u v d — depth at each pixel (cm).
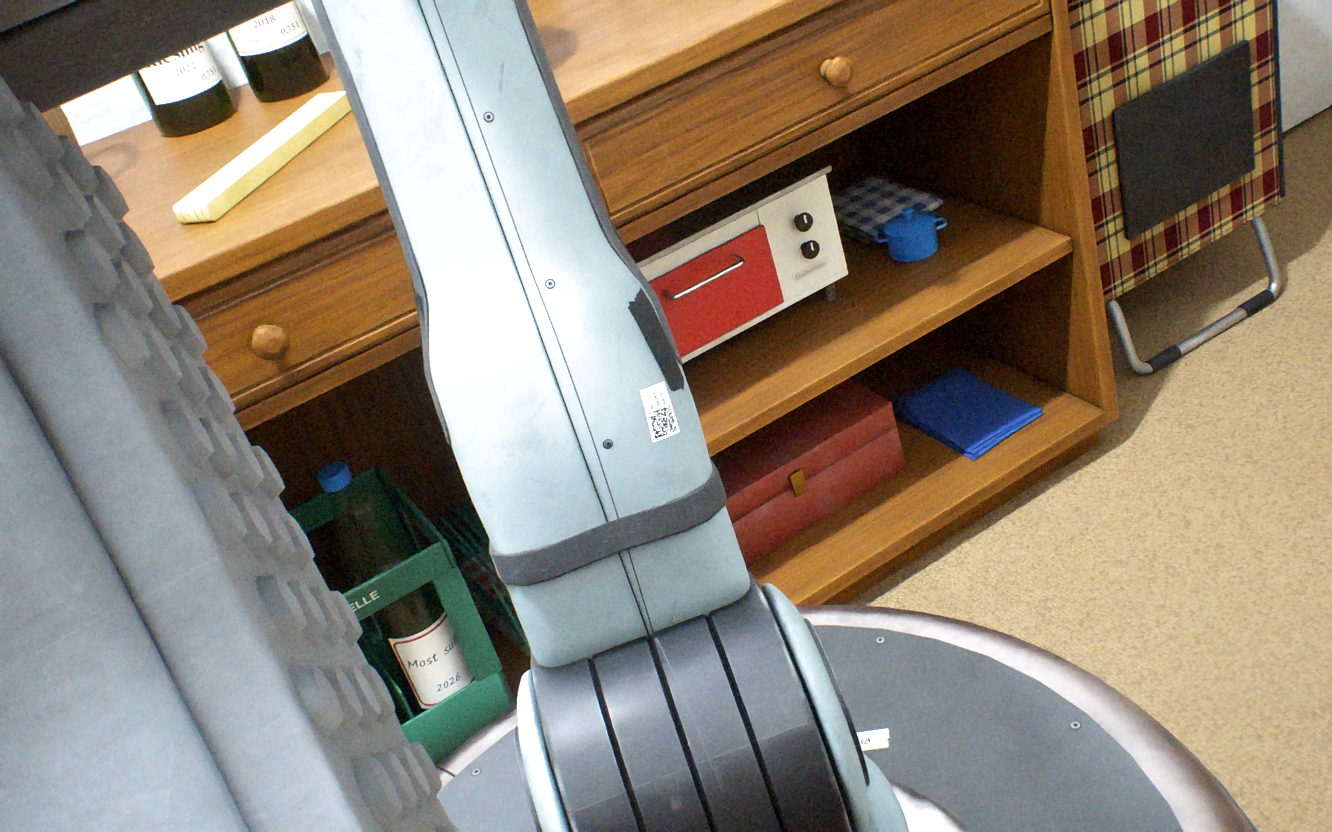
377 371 172.5
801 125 141.2
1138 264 189.9
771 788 61.2
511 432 60.2
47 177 6.2
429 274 61.0
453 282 60.3
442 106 59.0
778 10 134.6
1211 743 142.6
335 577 178.9
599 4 148.3
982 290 164.0
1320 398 183.0
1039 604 163.8
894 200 183.0
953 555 174.2
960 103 174.5
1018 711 91.9
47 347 5.7
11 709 5.4
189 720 5.5
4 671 5.4
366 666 7.0
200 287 115.6
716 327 159.6
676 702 61.8
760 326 168.8
